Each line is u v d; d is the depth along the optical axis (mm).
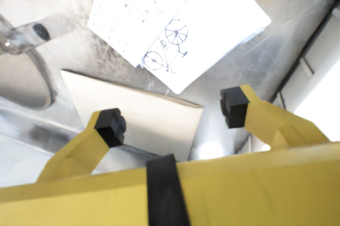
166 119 375
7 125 572
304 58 205
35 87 444
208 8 203
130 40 258
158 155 511
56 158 73
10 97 529
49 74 407
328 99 232
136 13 232
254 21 196
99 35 269
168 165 51
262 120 75
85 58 335
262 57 232
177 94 324
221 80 275
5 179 462
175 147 437
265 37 214
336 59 149
